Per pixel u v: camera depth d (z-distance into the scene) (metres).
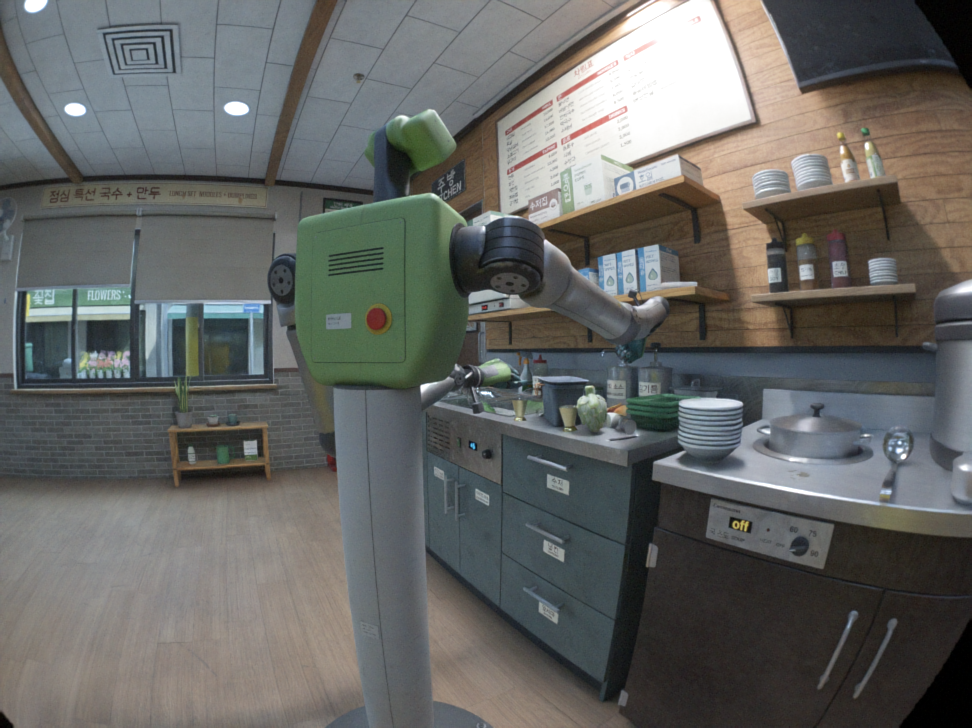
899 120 0.591
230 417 3.131
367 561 0.631
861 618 0.366
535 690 1.049
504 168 2.393
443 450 1.939
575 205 1.591
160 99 1.886
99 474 2.701
